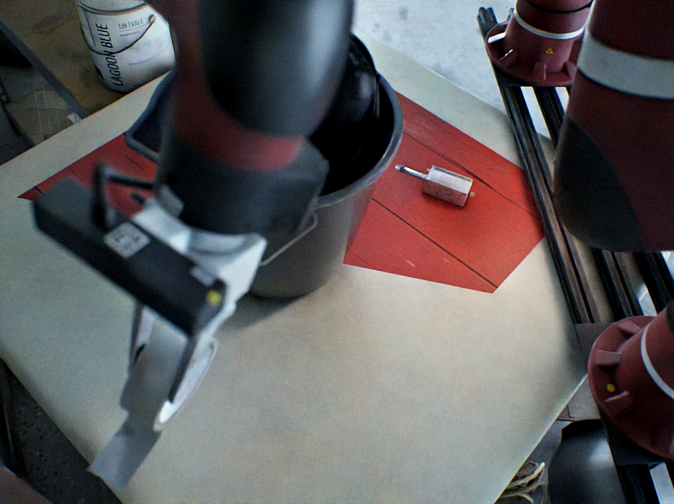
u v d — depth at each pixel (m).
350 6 0.338
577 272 0.935
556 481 1.522
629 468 0.761
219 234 0.389
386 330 0.892
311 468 0.769
